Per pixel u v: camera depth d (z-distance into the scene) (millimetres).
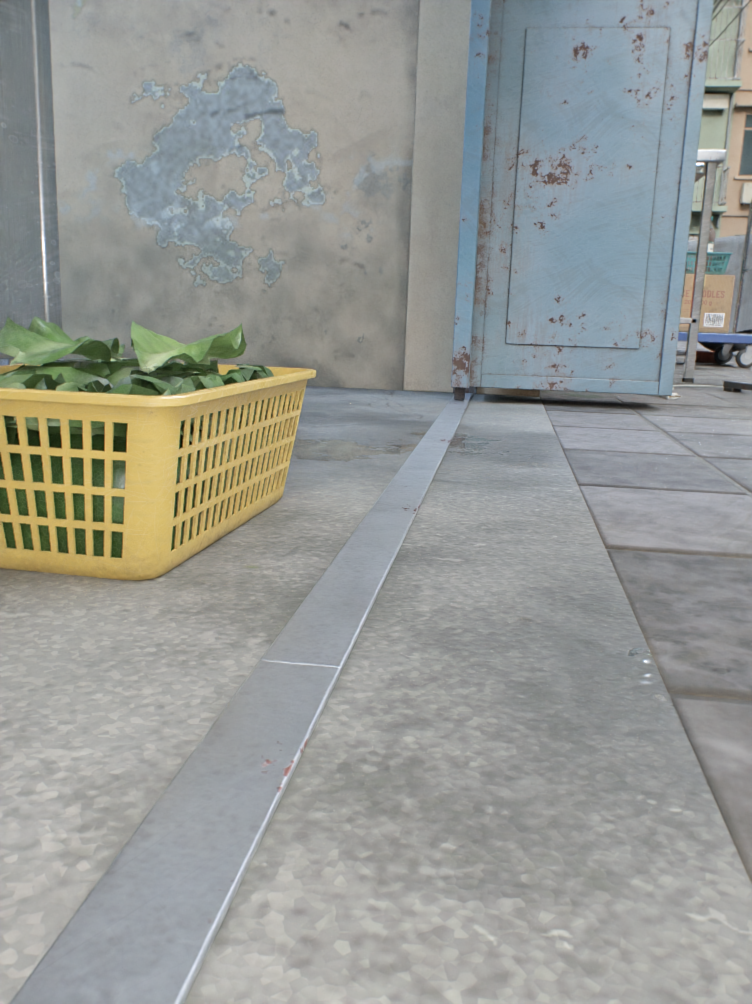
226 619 530
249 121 2178
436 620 541
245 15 2129
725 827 327
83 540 594
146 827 307
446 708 419
